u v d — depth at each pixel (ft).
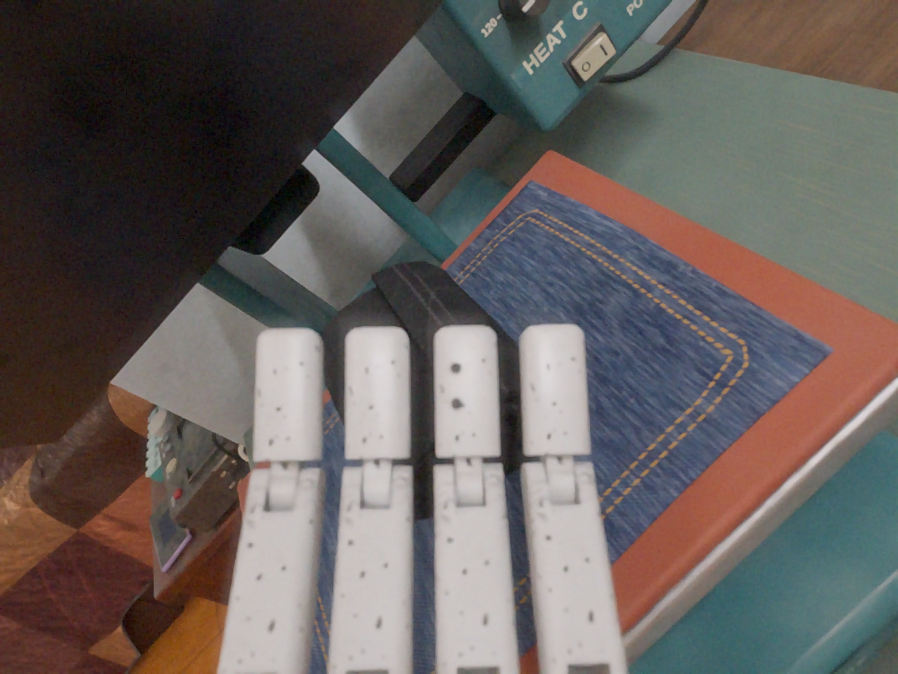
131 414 5.000
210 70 0.653
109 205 0.685
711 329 0.721
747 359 0.675
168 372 1.831
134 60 0.582
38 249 0.658
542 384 0.465
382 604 0.403
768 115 1.270
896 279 0.952
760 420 0.640
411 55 1.667
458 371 0.463
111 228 0.712
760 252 1.123
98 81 0.570
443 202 1.629
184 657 5.948
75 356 0.829
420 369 0.760
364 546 0.424
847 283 0.996
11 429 0.842
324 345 0.926
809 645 0.684
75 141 0.598
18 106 0.534
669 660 0.763
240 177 0.811
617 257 0.868
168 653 6.136
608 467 0.715
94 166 0.634
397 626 0.396
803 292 0.679
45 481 5.053
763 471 0.613
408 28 0.842
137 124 0.635
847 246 1.027
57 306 0.738
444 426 0.460
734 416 0.653
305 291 1.539
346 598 0.405
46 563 5.300
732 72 1.396
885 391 0.606
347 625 0.395
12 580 5.259
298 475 0.460
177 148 0.697
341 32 0.754
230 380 1.921
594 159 1.546
